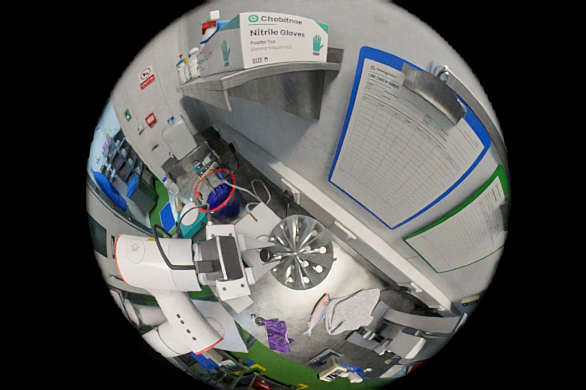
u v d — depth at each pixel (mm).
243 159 786
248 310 413
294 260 282
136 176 1077
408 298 389
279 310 426
